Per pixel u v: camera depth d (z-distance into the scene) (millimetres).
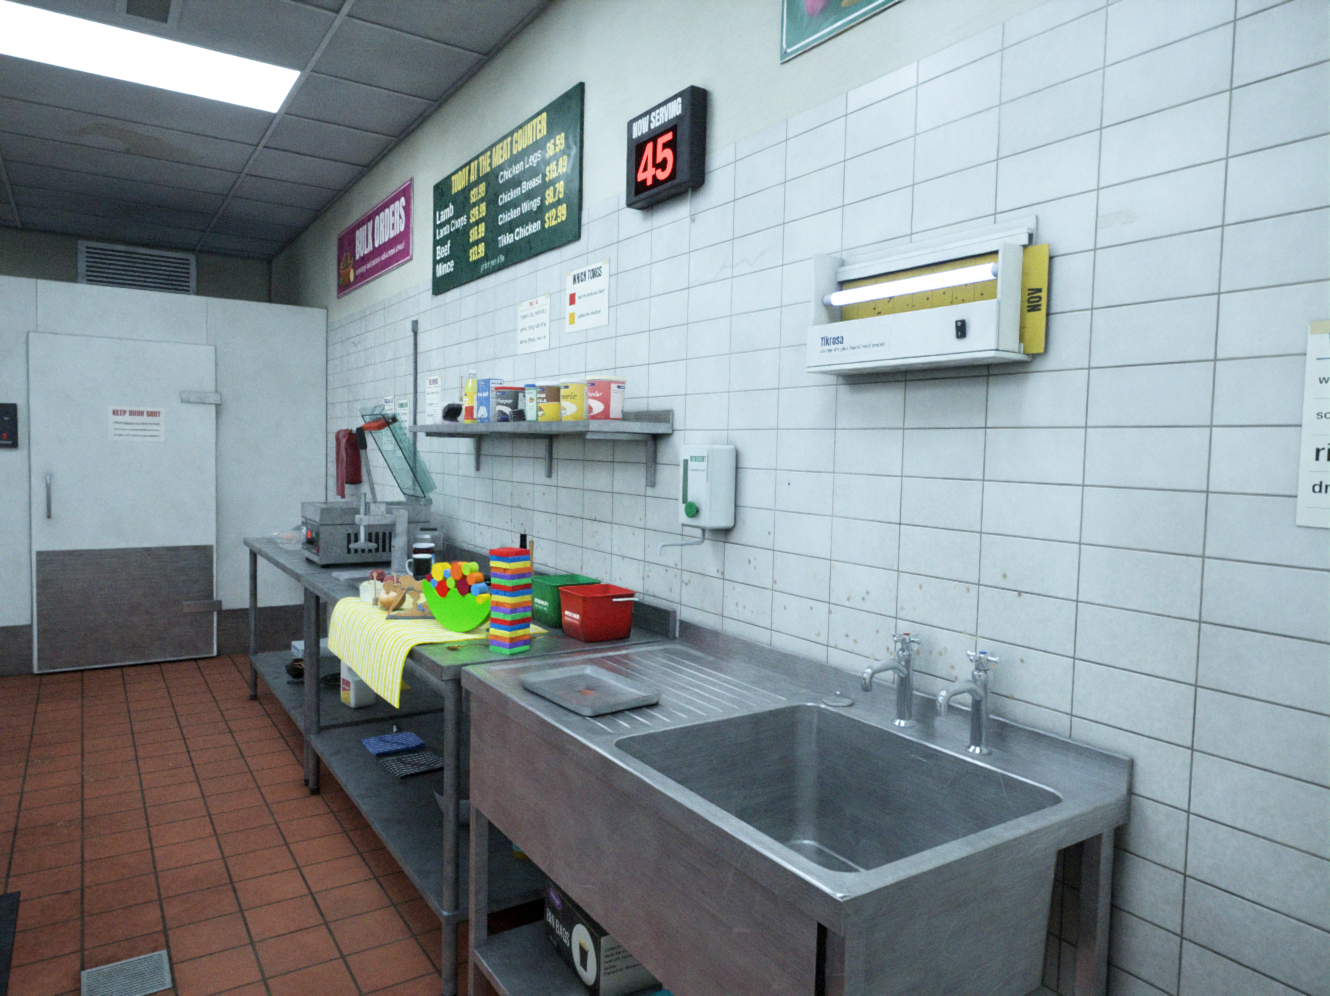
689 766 1750
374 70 3805
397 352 4752
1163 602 1392
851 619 1959
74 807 3398
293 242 7051
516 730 1895
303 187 5602
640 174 2568
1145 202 1409
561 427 2527
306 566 3784
